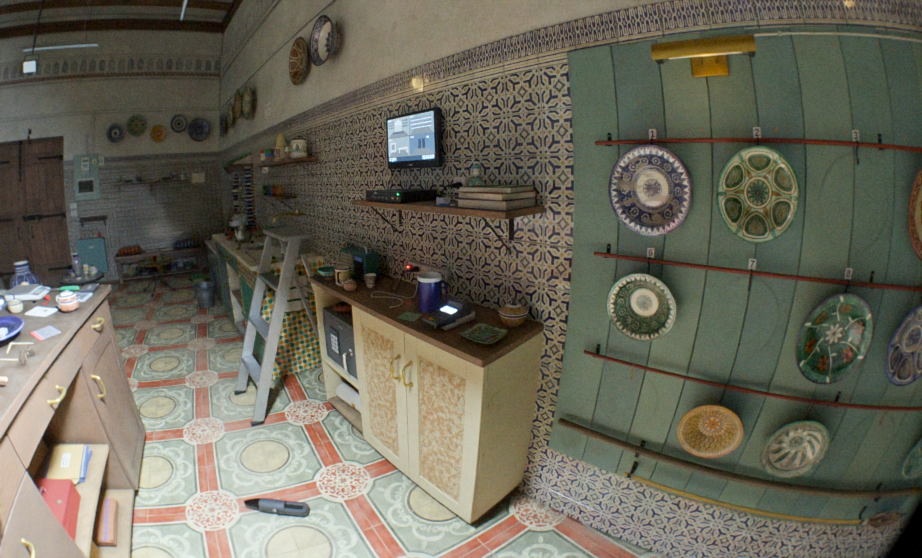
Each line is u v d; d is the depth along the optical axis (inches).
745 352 25.35
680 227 32.16
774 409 21.09
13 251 132.33
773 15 20.38
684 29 29.31
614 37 36.33
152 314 133.06
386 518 47.11
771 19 20.71
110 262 177.10
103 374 44.89
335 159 91.66
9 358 22.73
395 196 58.30
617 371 38.21
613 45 36.64
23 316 34.21
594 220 40.68
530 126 47.68
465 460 42.97
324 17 84.15
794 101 20.27
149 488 44.32
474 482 41.71
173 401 75.42
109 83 169.57
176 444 59.41
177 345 107.86
